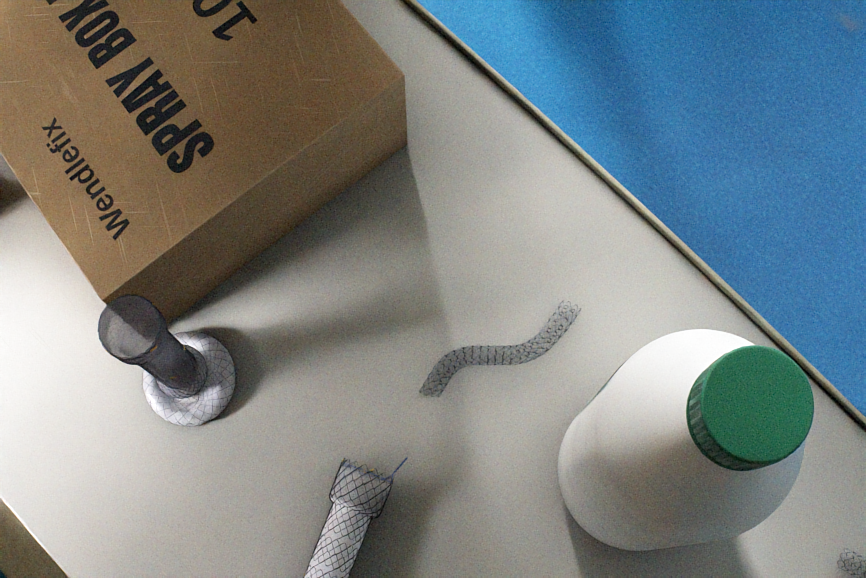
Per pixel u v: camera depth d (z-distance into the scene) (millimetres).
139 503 552
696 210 736
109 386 566
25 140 508
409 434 560
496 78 603
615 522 457
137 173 503
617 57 762
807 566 543
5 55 518
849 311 719
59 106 512
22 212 588
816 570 543
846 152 746
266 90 513
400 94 530
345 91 512
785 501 551
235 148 506
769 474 383
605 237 584
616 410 408
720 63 762
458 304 576
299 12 522
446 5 772
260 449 558
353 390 566
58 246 584
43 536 547
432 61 608
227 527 549
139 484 554
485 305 576
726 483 378
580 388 566
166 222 498
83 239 496
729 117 752
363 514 530
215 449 558
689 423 364
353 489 527
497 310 575
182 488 554
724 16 770
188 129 508
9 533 568
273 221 556
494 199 589
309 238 584
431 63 608
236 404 564
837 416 561
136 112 510
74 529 548
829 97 756
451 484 554
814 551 545
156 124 509
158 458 557
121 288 493
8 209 589
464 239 584
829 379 709
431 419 562
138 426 561
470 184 591
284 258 582
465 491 553
